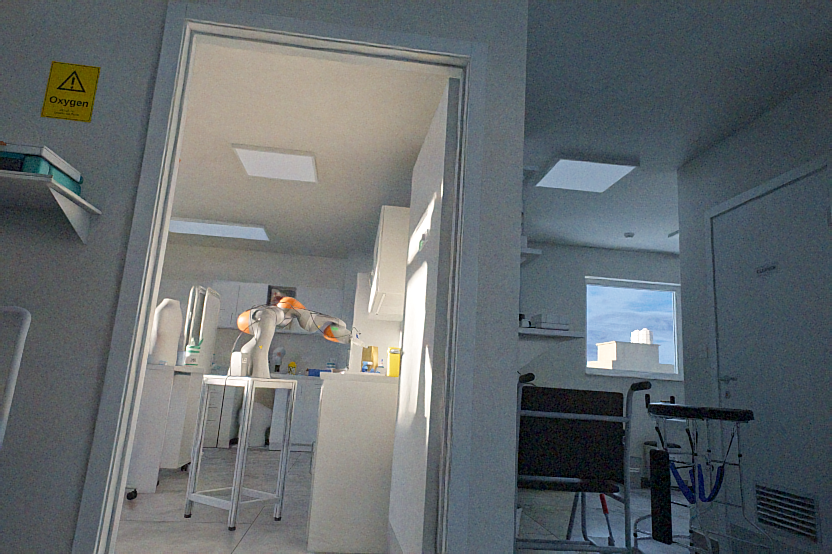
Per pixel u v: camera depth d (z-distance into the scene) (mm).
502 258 1970
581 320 6309
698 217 3879
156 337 4400
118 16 1973
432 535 1887
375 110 3576
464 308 1904
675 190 4607
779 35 2645
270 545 2993
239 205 5757
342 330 4139
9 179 1535
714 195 3726
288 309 4090
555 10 2553
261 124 3882
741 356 3338
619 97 3247
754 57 2816
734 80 3020
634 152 3950
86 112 1891
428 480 1919
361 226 6235
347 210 5688
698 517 2770
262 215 6059
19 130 1856
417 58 2118
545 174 4342
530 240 6366
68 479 1676
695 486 2807
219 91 3472
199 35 2049
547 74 3058
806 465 2823
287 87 3368
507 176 2033
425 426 2020
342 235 6671
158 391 4244
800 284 2949
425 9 2125
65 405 1713
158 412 4216
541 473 2205
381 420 3092
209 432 6739
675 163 4091
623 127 3599
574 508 2699
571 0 2484
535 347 2413
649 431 6156
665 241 6074
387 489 3027
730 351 3436
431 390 1978
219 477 4872
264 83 3341
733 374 3393
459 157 2074
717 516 3442
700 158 3919
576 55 2875
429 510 1901
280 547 2967
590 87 3161
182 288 7571
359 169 4577
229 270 7703
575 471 2219
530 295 6294
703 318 3727
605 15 2567
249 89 3423
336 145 4142
